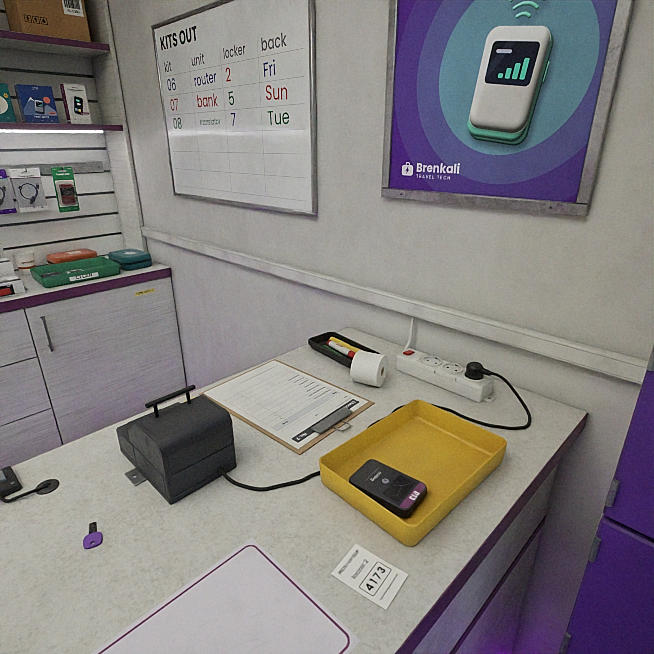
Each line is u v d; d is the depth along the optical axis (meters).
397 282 1.161
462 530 0.634
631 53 0.707
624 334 0.825
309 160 1.243
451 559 0.591
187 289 2.002
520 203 0.874
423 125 0.978
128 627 0.511
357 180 1.160
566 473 0.981
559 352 0.894
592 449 0.926
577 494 0.977
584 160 0.780
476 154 0.914
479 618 0.849
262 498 0.694
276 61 1.226
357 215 1.192
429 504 0.675
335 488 0.691
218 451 0.720
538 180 0.845
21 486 0.721
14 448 1.792
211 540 0.621
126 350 2.016
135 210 2.101
